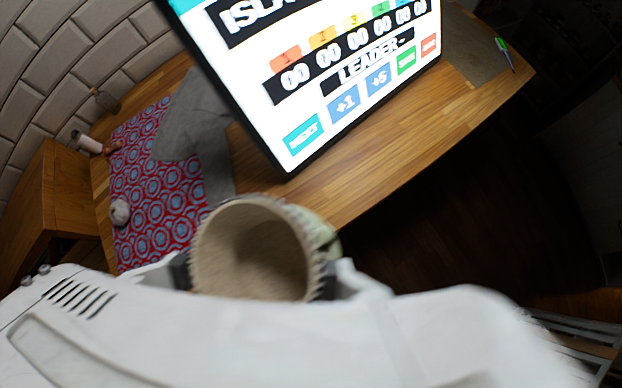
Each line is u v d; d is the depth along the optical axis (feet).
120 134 1.364
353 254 3.846
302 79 0.811
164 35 1.360
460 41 1.347
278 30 0.635
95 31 0.919
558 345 1.334
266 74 0.717
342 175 1.130
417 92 1.233
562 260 3.138
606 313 2.160
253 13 0.553
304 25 0.671
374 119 1.202
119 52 1.198
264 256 0.589
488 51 1.308
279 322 0.189
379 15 0.799
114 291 0.190
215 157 1.200
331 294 0.336
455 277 3.512
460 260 3.588
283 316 0.198
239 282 0.448
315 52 0.765
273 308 0.211
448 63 1.287
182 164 1.221
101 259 1.900
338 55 0.830
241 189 1.157
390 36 0.912
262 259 0.585
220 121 1.245
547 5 2.403
